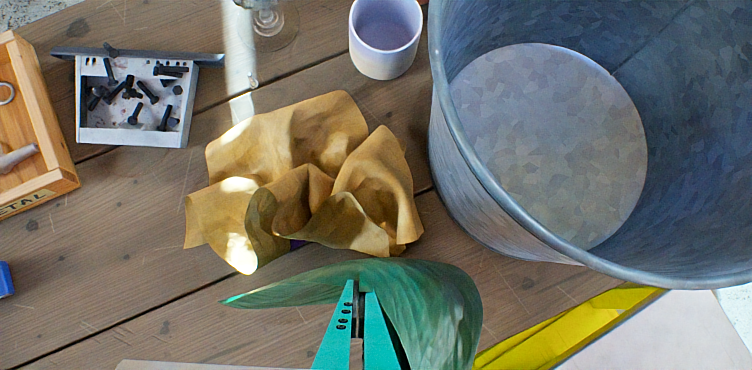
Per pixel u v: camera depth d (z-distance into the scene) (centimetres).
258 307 56.9
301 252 68.5
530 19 66.4
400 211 63.3
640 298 95.9
